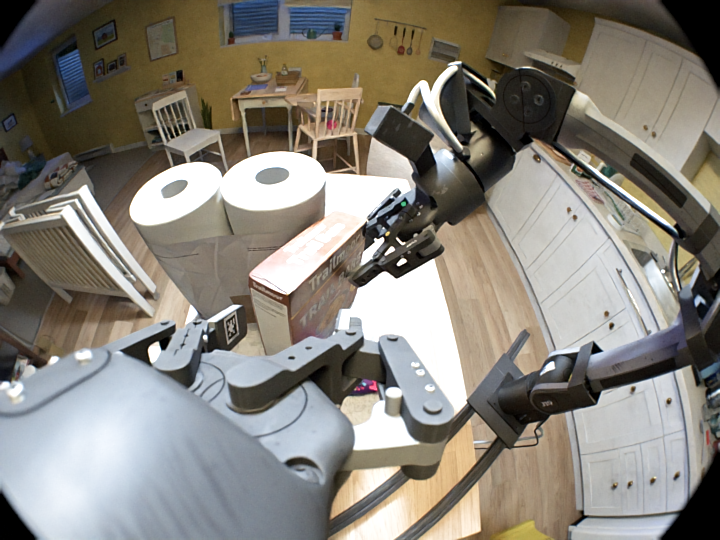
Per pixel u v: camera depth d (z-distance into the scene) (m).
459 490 0.273
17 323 0.893
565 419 1.063
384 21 1.836
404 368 0.078
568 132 0.133
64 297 1.115
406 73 2.351
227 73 2.195
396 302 0.506
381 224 0.297
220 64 2.082
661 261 0.752
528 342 1.414
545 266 1.433
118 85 1.853
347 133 1.725
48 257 0.759
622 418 0.625
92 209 0.735
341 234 0.245
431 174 0.222
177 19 1.460
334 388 0.089
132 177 2.188
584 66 0.878
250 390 0.054
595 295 0.989
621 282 0.808
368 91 2.556
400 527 0.250
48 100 1.404
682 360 0.083
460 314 1.515
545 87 0.122
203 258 0.262
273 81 2.156
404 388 0.067
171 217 0.212
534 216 1.526
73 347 1.002
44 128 1.715
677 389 0.349
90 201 0.714
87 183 1.800
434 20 1.772
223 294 0.327
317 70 2.317
